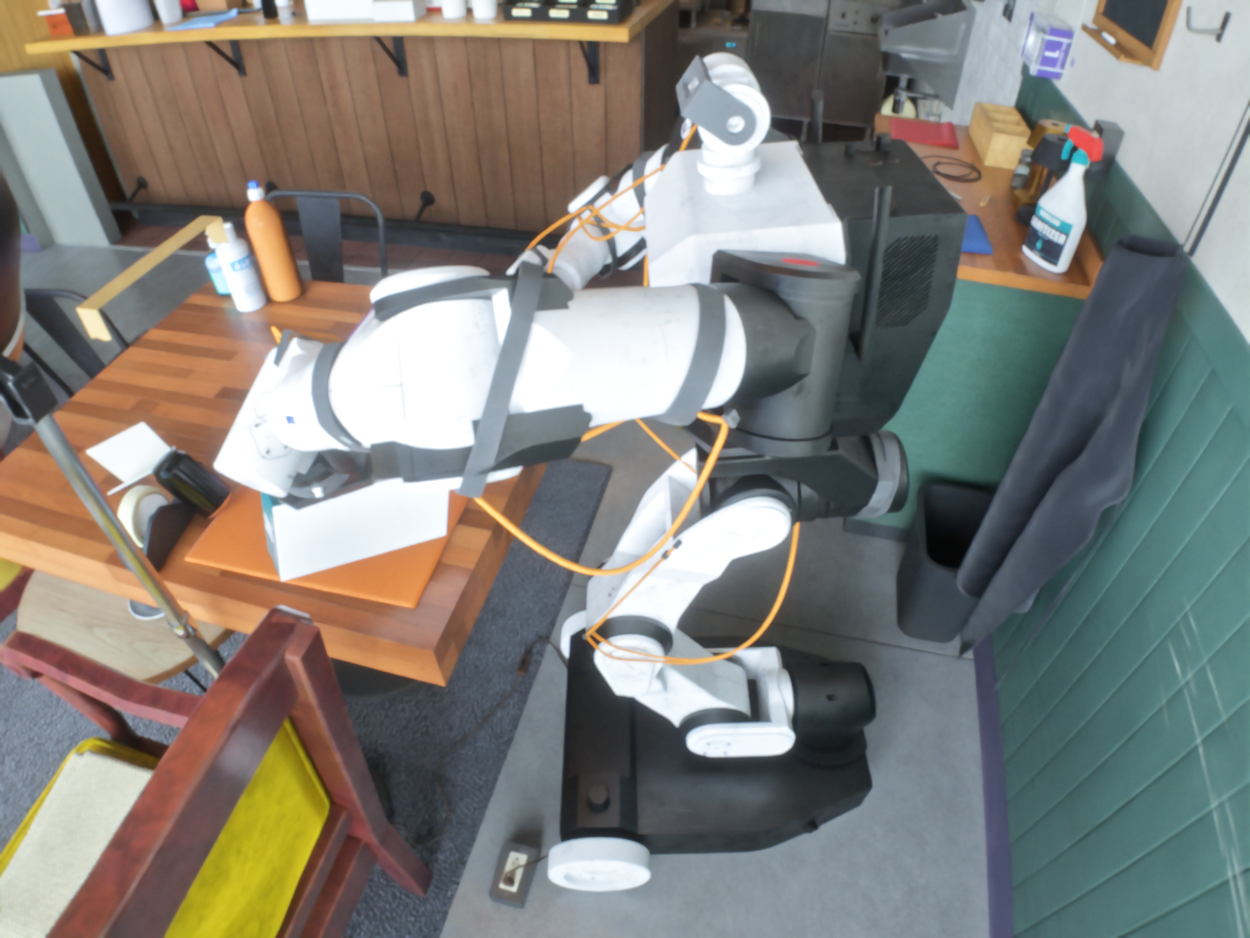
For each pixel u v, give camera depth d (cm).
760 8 400.3
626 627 112.8
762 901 140.7
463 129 296.4
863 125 430.0
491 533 112.4
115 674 104.6
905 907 138.8
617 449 239.1
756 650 145.7
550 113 283.7
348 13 255.6
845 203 65.9
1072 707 124.6
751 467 89.8
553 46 265.1
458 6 247.1
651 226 73.7
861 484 92.1
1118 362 106.5
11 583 154.6
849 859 146.4
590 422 44.5
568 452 44.6
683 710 135.8
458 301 42.0
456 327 42.0
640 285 316.2
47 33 323.3
